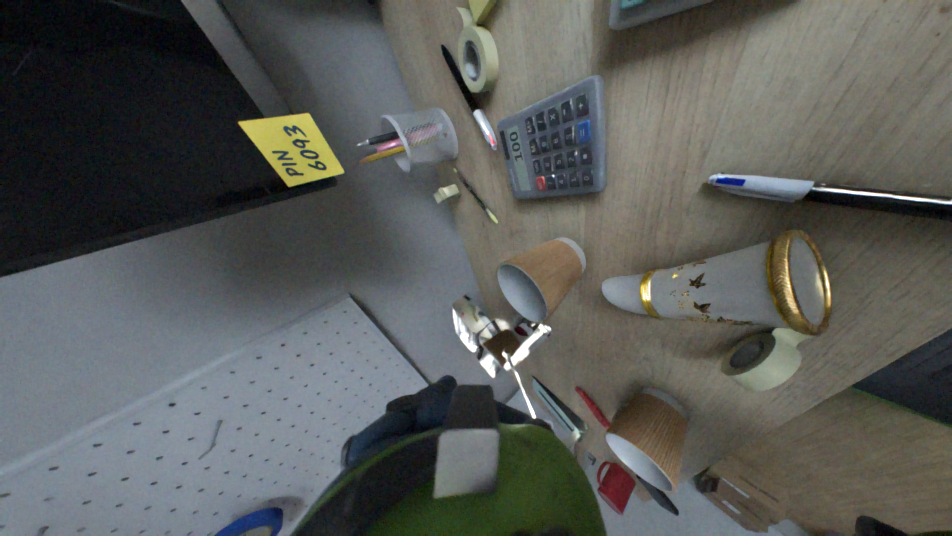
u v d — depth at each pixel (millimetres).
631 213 239
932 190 118
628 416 340
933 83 104
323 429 541
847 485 913
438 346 738
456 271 678
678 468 294
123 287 300
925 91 106
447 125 379
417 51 338
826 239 153
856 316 162
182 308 341
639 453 362
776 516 1097
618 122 202
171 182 165
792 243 139
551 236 348
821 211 148
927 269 132
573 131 221
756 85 139
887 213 131
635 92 183
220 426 404
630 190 227
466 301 510
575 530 53
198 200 176
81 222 149
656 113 180
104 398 322
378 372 589
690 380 305
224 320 377
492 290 653
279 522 494
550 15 195
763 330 210
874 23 106
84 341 295
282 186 202
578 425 692
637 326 321
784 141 143
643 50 166
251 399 421
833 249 153
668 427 316
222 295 365
